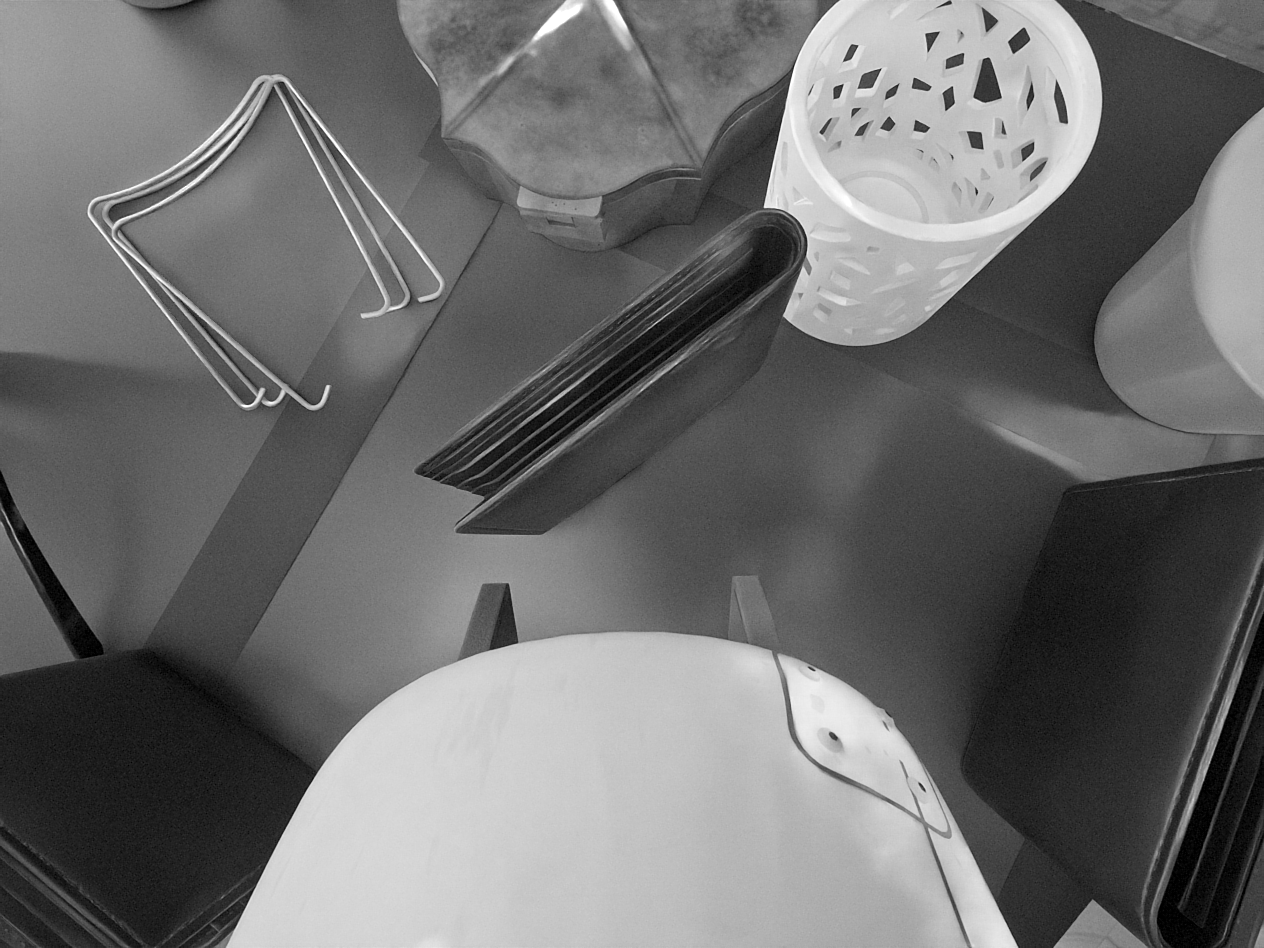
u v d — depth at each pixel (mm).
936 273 163
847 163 227
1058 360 217
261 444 240
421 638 226
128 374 249
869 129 210
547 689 58
